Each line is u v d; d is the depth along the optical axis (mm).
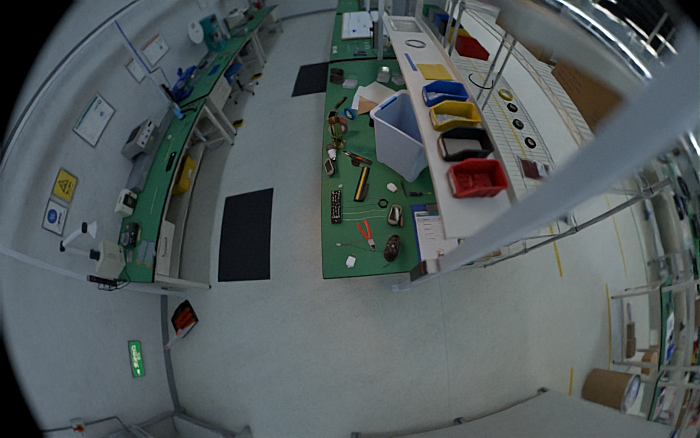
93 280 605
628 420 388
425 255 1034
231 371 1489
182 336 1446
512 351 1562
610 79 86
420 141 1114
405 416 1426
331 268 1018
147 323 1279
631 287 1557
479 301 1695
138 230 1067
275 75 2548
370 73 1434
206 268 1746
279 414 1401
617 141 89
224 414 1347
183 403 1318
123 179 1080
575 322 1601
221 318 1623
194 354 1502
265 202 1921
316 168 2031
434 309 1681
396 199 1117
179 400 1322
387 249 1001
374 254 1038
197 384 1412
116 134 877
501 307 1676
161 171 1210
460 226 602
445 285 1735
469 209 617
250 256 1777
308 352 1577
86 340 507
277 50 2832
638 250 1817
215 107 1693
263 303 1677
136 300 1201
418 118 717
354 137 1231
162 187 1164
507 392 1452
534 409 1138
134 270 980
